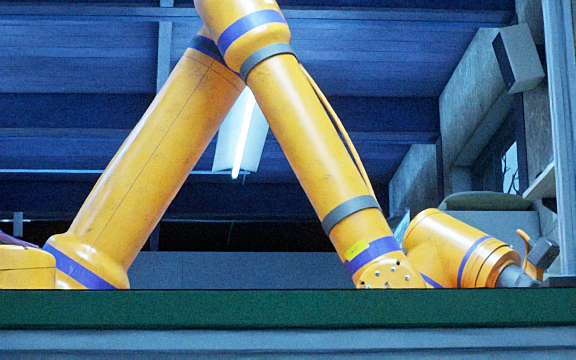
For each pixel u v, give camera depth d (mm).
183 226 10719
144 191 2498
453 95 7750
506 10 6456
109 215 2489
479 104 7150
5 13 6326
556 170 1281
